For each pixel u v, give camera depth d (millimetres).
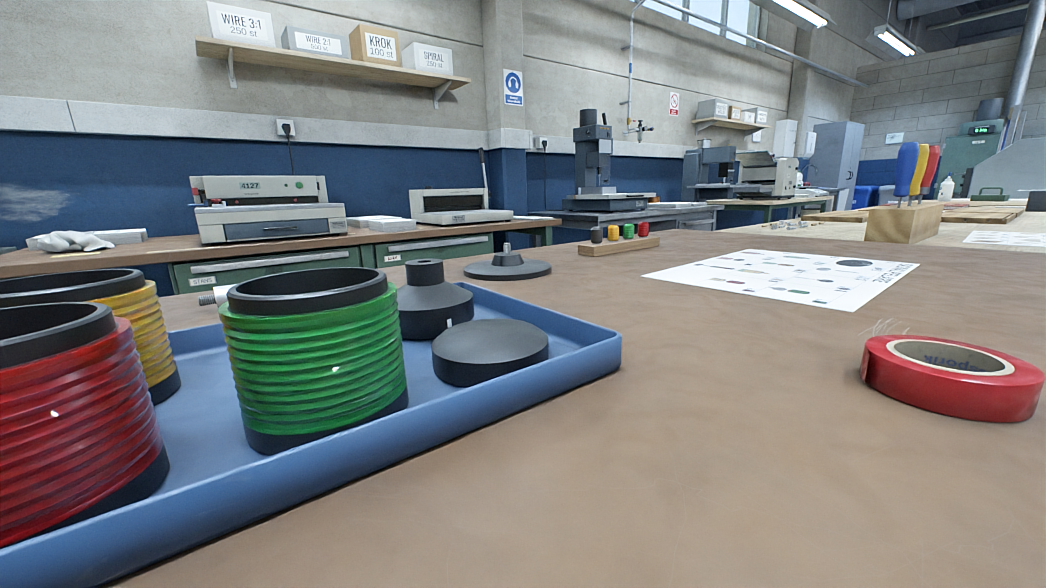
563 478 154
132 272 218
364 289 169
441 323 287
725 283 447
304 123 2145
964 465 155
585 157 3037
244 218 1481
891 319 319
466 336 238
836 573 114
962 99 5960
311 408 160
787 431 179
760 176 4259
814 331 298
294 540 129
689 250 684
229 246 1429
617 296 408
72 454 122
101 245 1403
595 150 3085
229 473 128
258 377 157
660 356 261
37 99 1594
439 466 162
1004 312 329
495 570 117
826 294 393
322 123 2195
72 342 125
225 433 183
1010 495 140
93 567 112
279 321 150
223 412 201
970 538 123
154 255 1307
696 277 480
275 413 160
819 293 397
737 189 4203
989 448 164
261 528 134
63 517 121
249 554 124
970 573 113
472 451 171
